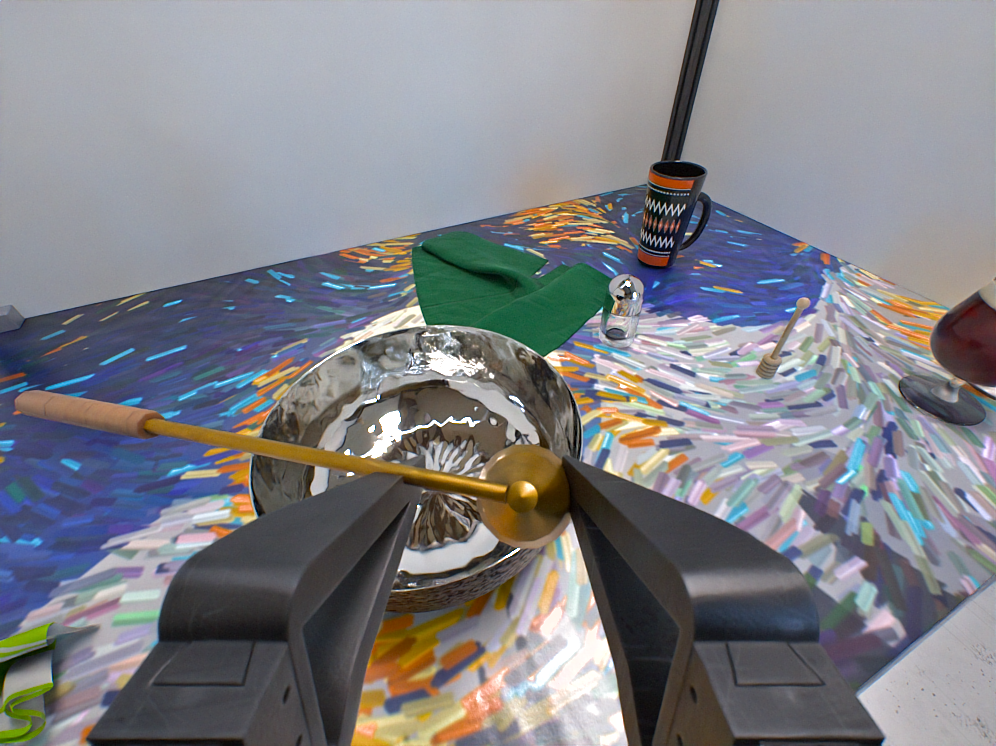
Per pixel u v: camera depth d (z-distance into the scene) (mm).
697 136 913
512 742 281
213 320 634
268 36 575
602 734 283
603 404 498
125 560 373
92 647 325
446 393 471
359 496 99
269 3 557
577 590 349
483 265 691
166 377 545
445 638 325
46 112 530
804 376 527
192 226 668
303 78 618
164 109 574
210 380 539
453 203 831
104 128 560
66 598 351
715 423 475
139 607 345
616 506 95
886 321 605
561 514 124
